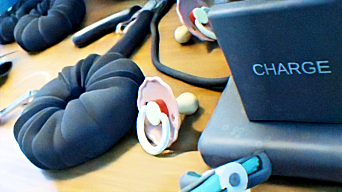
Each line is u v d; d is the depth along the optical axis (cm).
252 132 17.0
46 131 27.3
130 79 26.7
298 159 14.4
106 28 42.2
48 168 28.8
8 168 33.3
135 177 23.3
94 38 43.4
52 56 47.3
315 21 11.6
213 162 18.8
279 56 13.8
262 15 13.1
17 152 34.5
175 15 36.3
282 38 13.1
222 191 11.0
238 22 14.2
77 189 25.8
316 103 13.8
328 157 13.3
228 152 17.6
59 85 31.9
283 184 15.9
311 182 14.9
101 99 25.9
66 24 48.7
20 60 53.3
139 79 27.4
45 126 27.6
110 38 41.3
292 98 14.6
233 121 18.4
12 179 31.6
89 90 28.5
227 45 15.5
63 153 26.5
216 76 25.6
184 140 23.0
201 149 19.1
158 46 33.8
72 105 27.0
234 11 14.1
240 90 16.6
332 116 13.7
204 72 26.8
